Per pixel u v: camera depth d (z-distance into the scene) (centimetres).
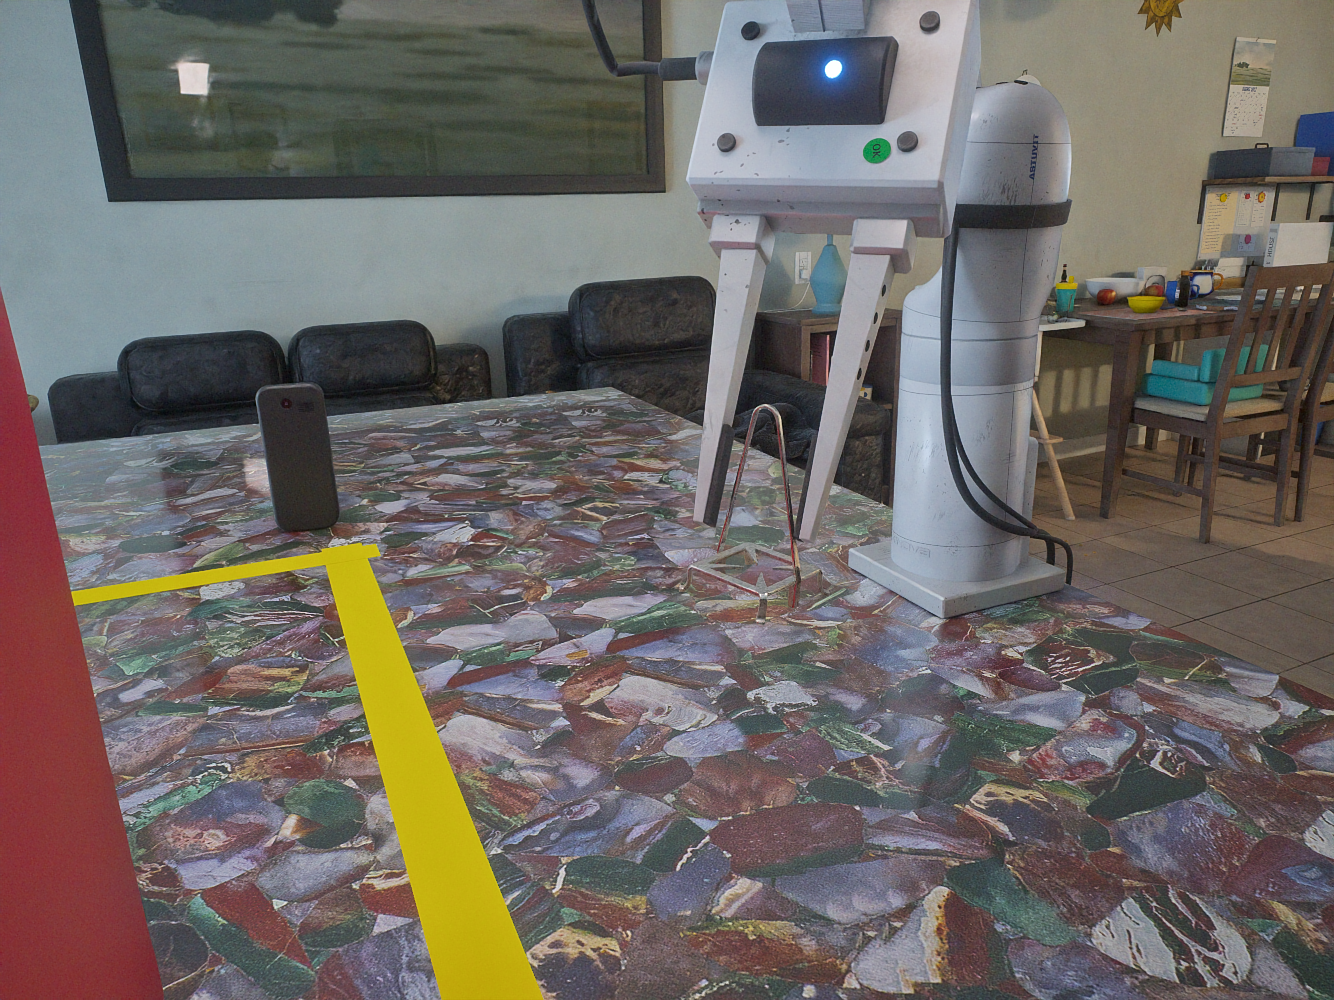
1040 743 48.1
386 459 110.0
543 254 303.2
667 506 89.2
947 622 62.5
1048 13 365.8
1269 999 32.3
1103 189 402.4
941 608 62.6
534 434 120.8
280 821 43.5
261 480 102.4
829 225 29.2
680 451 109.9
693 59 31.7
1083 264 408.7
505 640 61.6
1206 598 275.8
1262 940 34.8
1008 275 58.9
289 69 257.6
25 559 20.7
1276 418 322.0
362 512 90.0
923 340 62.1
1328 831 40.7
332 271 276.9
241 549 80.5
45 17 232.8
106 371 258.2
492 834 42.1
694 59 31.7
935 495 64.0
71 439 244.2
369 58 265.5
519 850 41.0
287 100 259.3
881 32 28.0
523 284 302.9
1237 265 435.4
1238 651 242.7
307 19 256.4
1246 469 342.8
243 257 265.7
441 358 280.9
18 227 241.3
